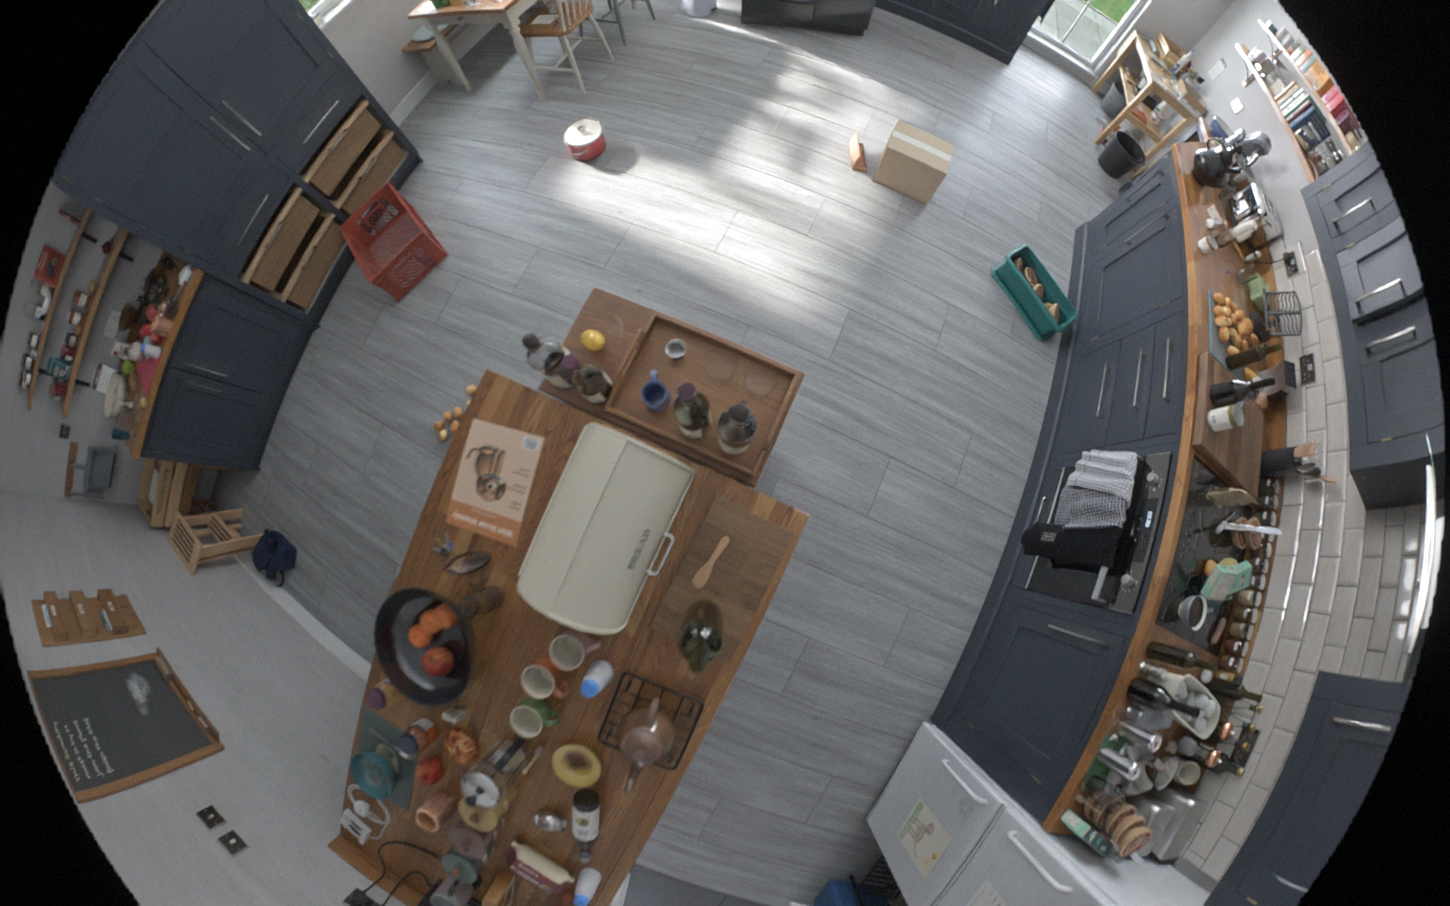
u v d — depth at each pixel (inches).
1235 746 27.01
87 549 29.09
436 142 83.42
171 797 17.77
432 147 83.25
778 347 76.67
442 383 76.37
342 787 41.25
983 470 74.22
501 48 87.44
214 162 35.67
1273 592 31.17
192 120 26.38
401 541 73.16
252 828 24.84
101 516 37.35
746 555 36.88
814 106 83.23
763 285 77.98
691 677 36.52
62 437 25.71
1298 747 14.22
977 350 76.68
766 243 78.96
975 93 84.85
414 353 77.12
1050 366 76.41
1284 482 33.80
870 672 70.57
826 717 69.75
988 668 62.65
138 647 29.46
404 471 74.59
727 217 79.63
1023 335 77.08
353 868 30.60
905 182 76.97
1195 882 19.90
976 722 58.46
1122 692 35.55
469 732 35.78
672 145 81.82
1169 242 48.25
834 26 84.35
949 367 76.29
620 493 31.48
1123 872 25.12
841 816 67.43
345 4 46.38
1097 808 31.38
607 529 31.28
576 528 31.01
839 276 78.20
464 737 34.76
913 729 69.25
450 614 34.69
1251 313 40.29
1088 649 44.56
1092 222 74.09
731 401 40.73
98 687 16.92
